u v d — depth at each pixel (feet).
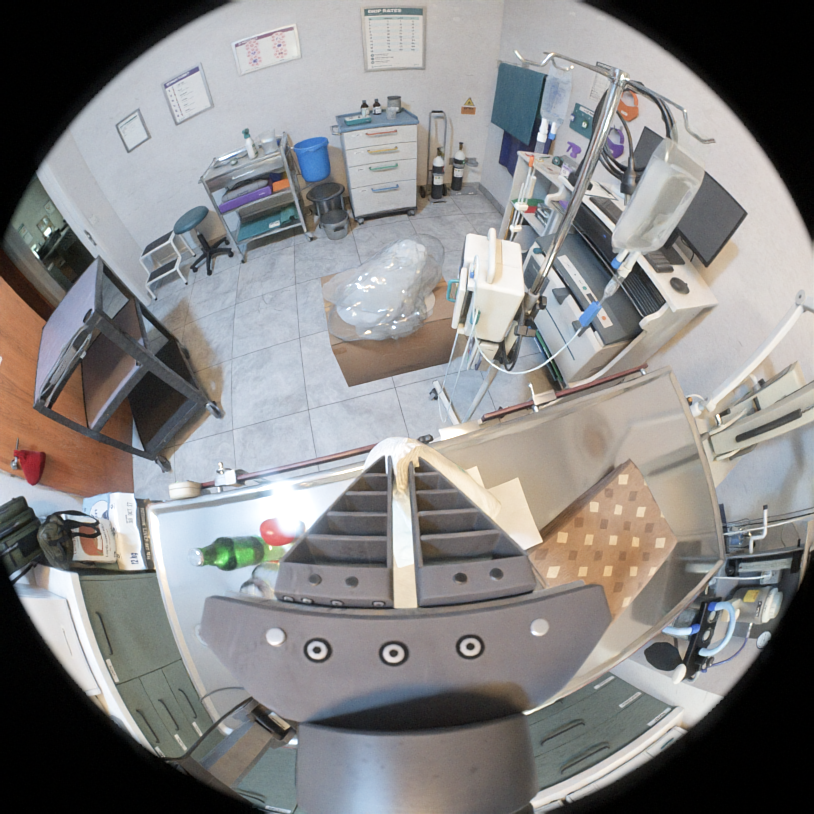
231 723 0.938
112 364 3.257
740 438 1.459
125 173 3.557
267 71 3.144
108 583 2.005
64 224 8.493
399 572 1.520
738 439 1.489
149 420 4.530
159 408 4.627
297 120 4.784
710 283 2.416
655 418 1.841
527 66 3.184
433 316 4.258
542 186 5.046
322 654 0.187
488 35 2.959
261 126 4.567
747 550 1.840
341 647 0.197
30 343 1.987
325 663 0.181
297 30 2.268
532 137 4.371
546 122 1.022
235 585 1.448
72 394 3.201
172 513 1.599
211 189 4.605
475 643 0.200
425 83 4.491
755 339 1.854
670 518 1.533
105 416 2.954
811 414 0.559
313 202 6.762
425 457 0.493
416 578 0.312
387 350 4.642
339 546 0.330
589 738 1.281
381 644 0.203
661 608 1.257
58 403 2.757
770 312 1.474
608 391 1.896
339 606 0.263
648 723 0.931
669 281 2.345
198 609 1.348
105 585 1.929
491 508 0.772
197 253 7.291
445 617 0.228
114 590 2.051
